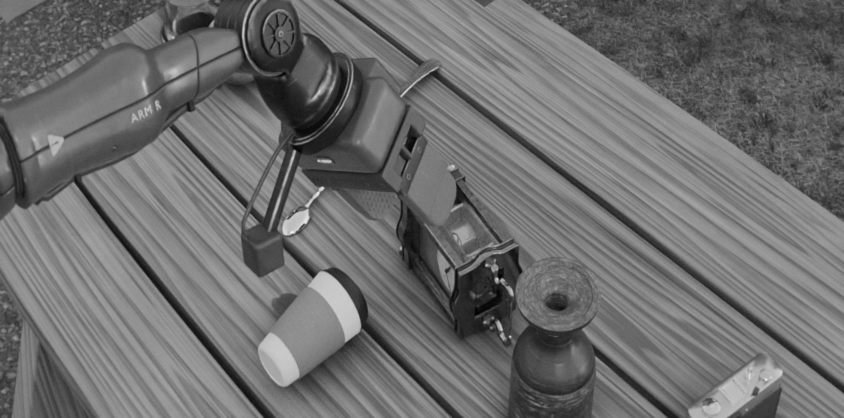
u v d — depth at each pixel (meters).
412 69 1.471
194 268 1.231
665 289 1.204
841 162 2.471
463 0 1.574
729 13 2.890
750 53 2.772
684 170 1.332
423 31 1.526
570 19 2.873
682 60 2.754
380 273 1.226
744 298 1.190
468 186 1.319
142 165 1.347
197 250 1.250
